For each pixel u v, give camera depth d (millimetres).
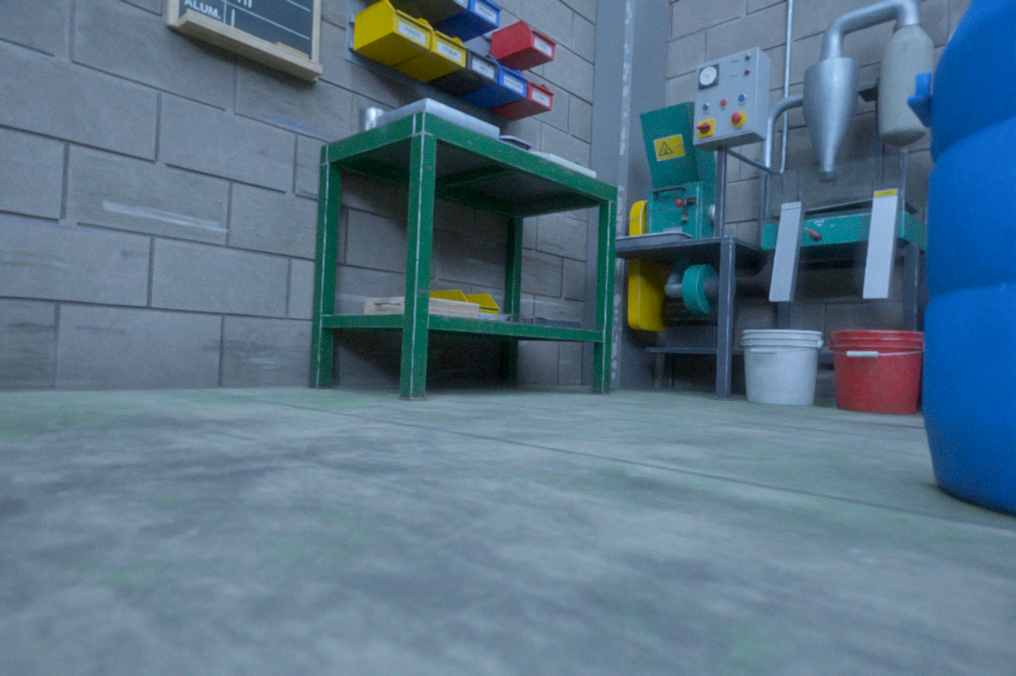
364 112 2084
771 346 2290
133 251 1732
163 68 1785
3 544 421
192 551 416
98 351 1676
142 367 1749
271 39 1987
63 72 1620
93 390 1668
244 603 336
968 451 662
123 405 1320
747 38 3104
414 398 1742
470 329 1901
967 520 602
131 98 1728
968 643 330
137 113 1738
